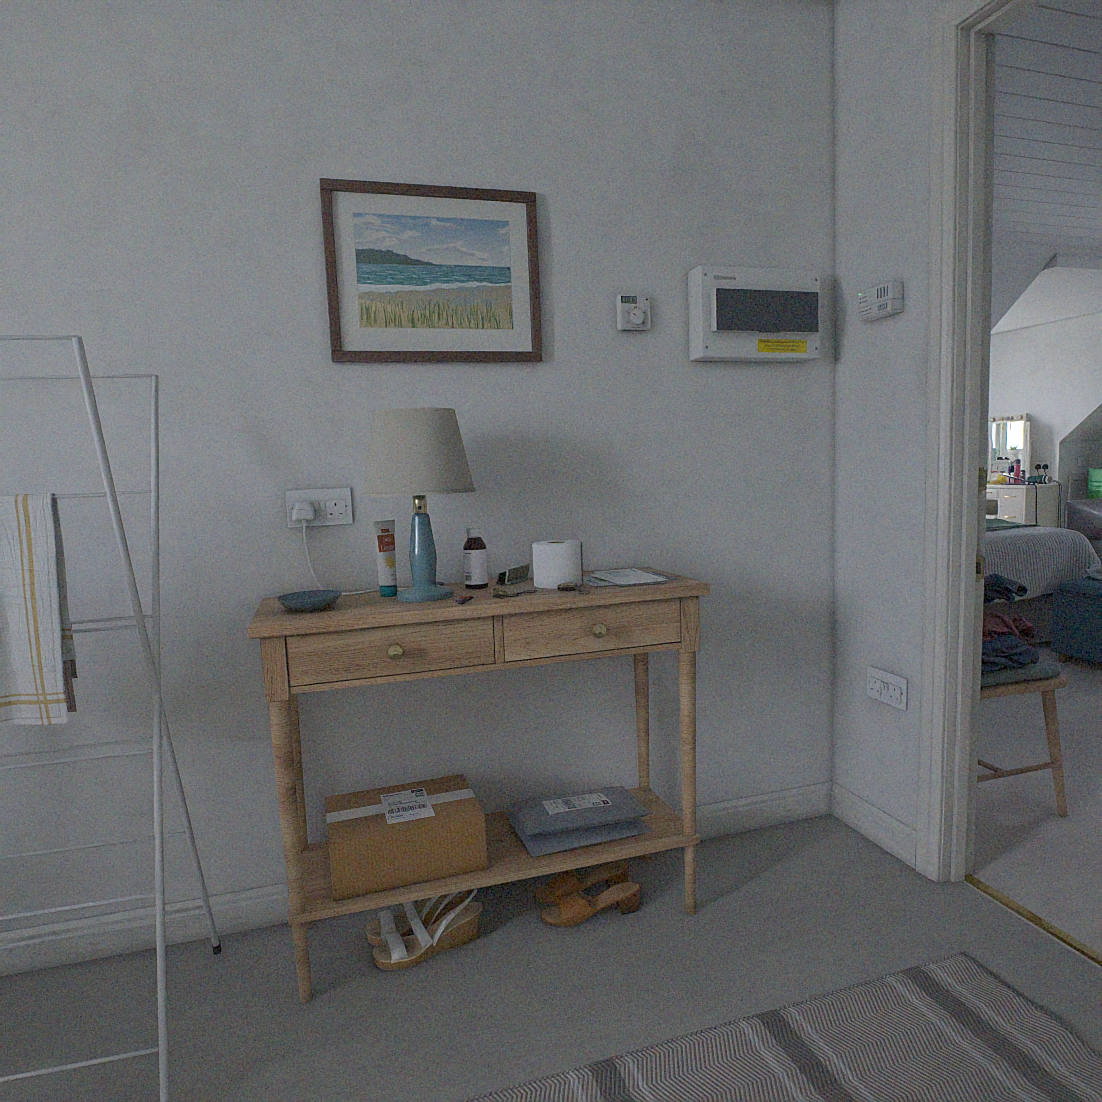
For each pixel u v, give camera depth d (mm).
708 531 1984
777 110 1917
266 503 1655
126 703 1612
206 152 1547
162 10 1496
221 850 1703
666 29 1809
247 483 1639
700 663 2019
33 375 1498
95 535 1561
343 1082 1273
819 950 1571
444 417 1488
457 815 1568
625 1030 1370
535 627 1526
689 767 1670
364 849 1495
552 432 1830
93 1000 1497
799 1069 1255
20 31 1429
